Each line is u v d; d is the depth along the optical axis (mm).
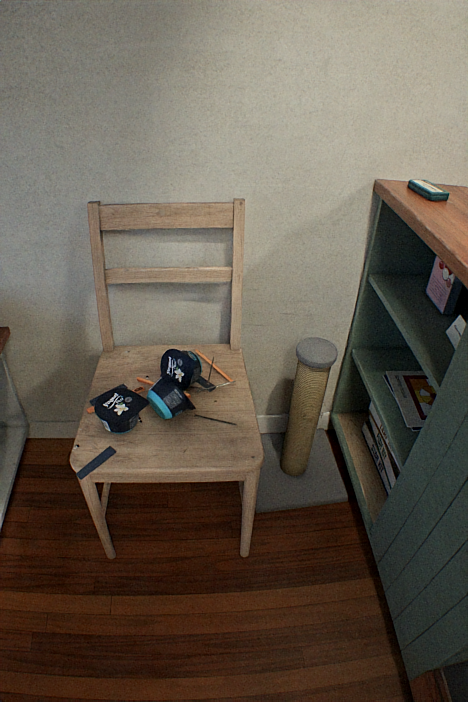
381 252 1149
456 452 755
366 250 1182
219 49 852
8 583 1100
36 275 1151
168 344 1329
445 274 1015
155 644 1005
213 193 1057
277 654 992
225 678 942
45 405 1449
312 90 918
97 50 830
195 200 1065
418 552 877
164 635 1026
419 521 883
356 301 1284
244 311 1277
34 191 1010
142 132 952
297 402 1226
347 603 1100
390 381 1221
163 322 1279
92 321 1258
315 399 1198
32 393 1412
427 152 1017
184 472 919
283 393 1492
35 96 873
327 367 1121
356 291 1262
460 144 1004
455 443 760
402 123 970
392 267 1180
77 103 895
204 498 1373
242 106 933
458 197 987
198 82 893
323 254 1182
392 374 1245
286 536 1271
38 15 767
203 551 1227
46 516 1287
